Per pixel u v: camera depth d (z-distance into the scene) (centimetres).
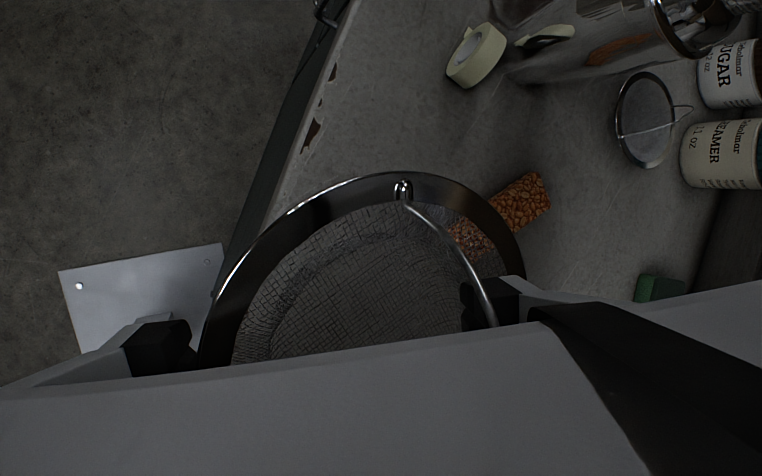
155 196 108.7
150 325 9.2
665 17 22.1
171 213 111.0
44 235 99.5
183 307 115.1
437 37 35.4
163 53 103.1
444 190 11.5
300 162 32.9
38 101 93.5
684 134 50.0
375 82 34.1
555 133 42.0
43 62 92.2
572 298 8.3
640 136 47.1
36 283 100.4
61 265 102.2
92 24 95.1
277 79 115.5
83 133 99.2
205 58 107.4
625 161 46.7
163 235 111.2
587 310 5.4
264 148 117.4
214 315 9.4
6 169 93.2
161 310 113.0
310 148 33.0
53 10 90.4
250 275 9.6
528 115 40.4
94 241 104.6
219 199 115.2
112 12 96.3
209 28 106.3
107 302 107.2
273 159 72.2
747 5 18.9
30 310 100.7
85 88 97.4
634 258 50.0
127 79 101.0
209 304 117.8
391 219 36.7
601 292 48.6
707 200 54.7
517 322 9.2
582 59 29.2
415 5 34.2
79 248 103.4
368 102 34.1
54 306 103.0
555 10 29.2
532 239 43.1
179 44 104.2
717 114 52.9
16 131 92.6
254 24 110.4
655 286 48.4
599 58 28.0
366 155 34.8
